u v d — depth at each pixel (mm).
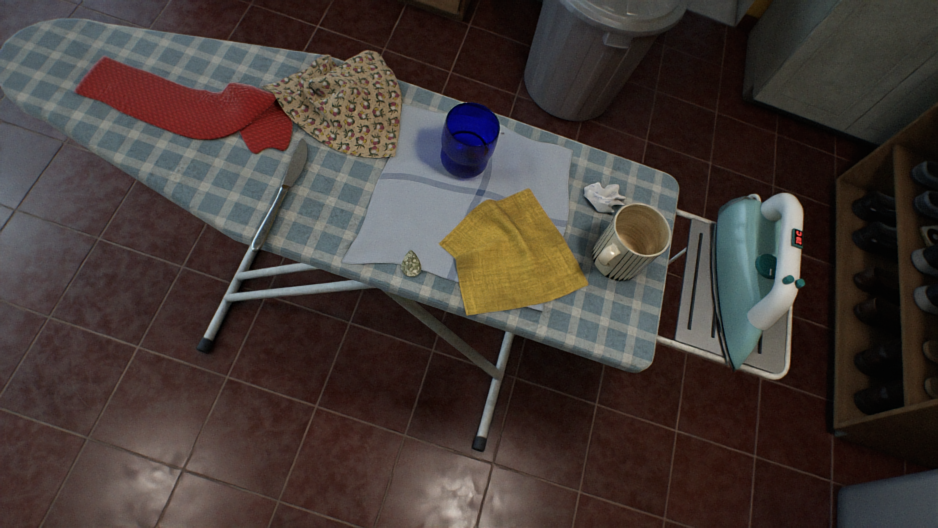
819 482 1794
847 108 2197
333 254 879
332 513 1538
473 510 1598
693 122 2296
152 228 1762
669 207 1016
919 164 1911
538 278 911
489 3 2368
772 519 1724
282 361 1672
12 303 1611
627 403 1793
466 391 1726
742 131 2321
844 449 1852
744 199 972
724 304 940
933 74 1979
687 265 987
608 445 1732
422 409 1684
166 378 1601
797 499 1761
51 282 1650
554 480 1666
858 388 1861
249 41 2096
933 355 1640
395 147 965
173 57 970
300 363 1678
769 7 2416
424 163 967
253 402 1615
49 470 1466
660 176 1040
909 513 1508
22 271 1648
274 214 880
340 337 1727
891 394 1711
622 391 1806
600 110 2171
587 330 899
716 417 1823
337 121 948
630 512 1665
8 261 1652
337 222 901
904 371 1637
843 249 2074
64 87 915
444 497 1599
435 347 1763
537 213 965
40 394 1531
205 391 1605
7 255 1658
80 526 1430
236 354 1659
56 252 1685
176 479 1508
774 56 2215
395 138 973
